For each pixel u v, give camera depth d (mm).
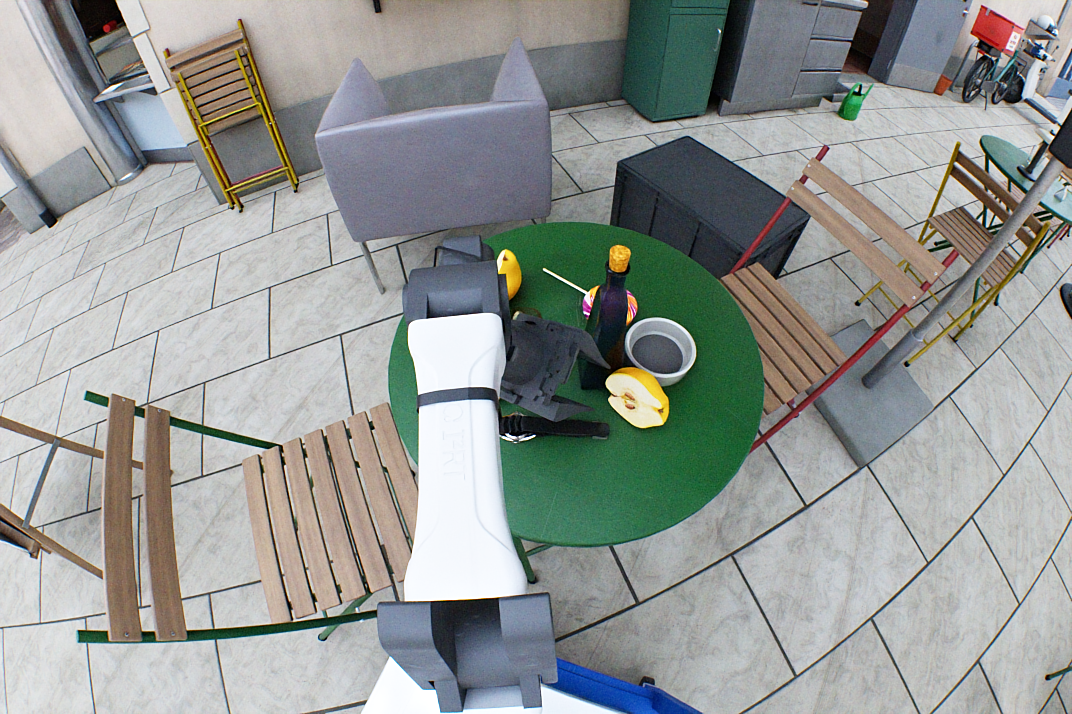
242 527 1154
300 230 1975
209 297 1739
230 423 1369
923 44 2900
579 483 552
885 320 1568
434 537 219
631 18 2195
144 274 1868
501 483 264
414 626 190
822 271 1737
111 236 2115
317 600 662
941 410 1304
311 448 838
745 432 583
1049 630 738
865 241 819
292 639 970
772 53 2202
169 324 1653
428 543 217
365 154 1183
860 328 1473
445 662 202
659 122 2496
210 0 1385
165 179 2455
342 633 992
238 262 1865
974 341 1483
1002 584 892
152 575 451
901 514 1103
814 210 911
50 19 1435
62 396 1423
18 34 1352
